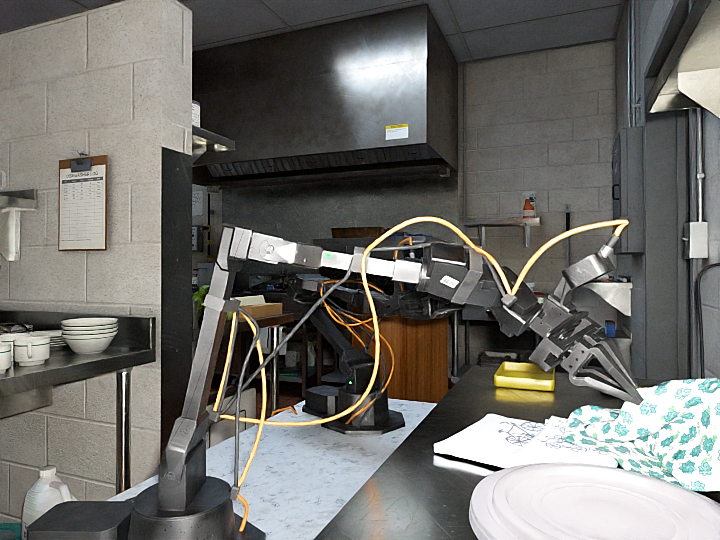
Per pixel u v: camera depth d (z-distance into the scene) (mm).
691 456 534
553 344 551
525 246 4347
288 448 1059
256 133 4049
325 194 5084
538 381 935
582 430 624
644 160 2634
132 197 1628
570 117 4218
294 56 3943
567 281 589
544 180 4292
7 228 1818
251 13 3686
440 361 2648
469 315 3880
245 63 4118
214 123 4208
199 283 5076
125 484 1512
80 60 1724
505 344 4404
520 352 4356
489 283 646
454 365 3939
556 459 562
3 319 1811
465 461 595
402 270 647
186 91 1689
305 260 626
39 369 1238
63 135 1753
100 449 1674
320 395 1302
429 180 4674
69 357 1404
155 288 1588
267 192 5347
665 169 2570
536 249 4313
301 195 5190
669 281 2559
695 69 863
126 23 1644
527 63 4353
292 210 5229
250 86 4098
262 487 871
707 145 1545
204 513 617
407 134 3564
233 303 668
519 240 4366
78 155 1724
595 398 881
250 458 686
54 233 1766
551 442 620
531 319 622
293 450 1048
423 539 423
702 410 536
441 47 3959
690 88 871
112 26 1668
